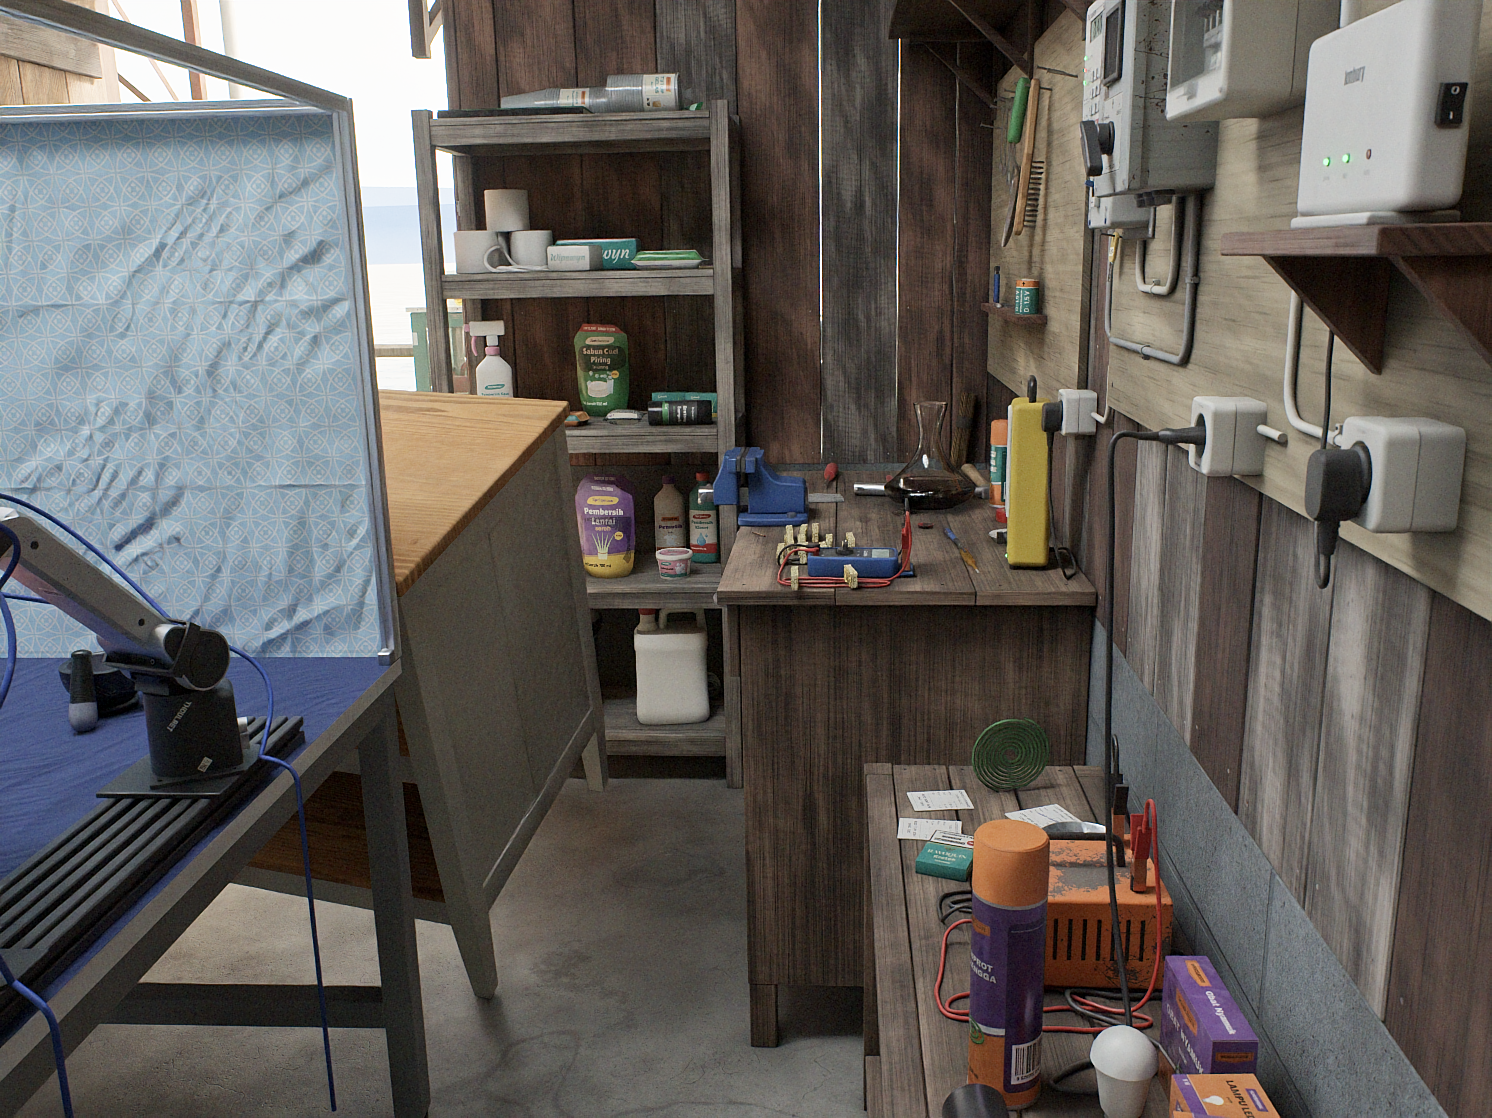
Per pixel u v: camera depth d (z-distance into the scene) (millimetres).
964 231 3091
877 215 3099
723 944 2399
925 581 1897
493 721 2134
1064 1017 1214
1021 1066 1075
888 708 1925
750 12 3011
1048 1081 1112
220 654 1272
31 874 1093
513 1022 2167
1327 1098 969
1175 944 1337
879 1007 1237
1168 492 1439
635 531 3226
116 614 1177
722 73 3049
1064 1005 1225
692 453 3277
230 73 1266
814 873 2000
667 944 2403
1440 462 724
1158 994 1238
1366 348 830
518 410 2247
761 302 3170
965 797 1703
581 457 3302
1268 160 1052
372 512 1707
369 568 1746
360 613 1763
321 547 1743
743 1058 2057
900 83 3043
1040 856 1035
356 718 1603
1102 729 1799
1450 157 645
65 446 1730
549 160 3130
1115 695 1714
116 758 1428
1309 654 1007
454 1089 1995
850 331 3171
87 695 1504
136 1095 1997
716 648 3397
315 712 1561
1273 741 1091
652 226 3148
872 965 1864
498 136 2779
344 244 1624
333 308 1664
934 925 1385
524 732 2255
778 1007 2194
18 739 1492
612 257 3035
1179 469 1392
